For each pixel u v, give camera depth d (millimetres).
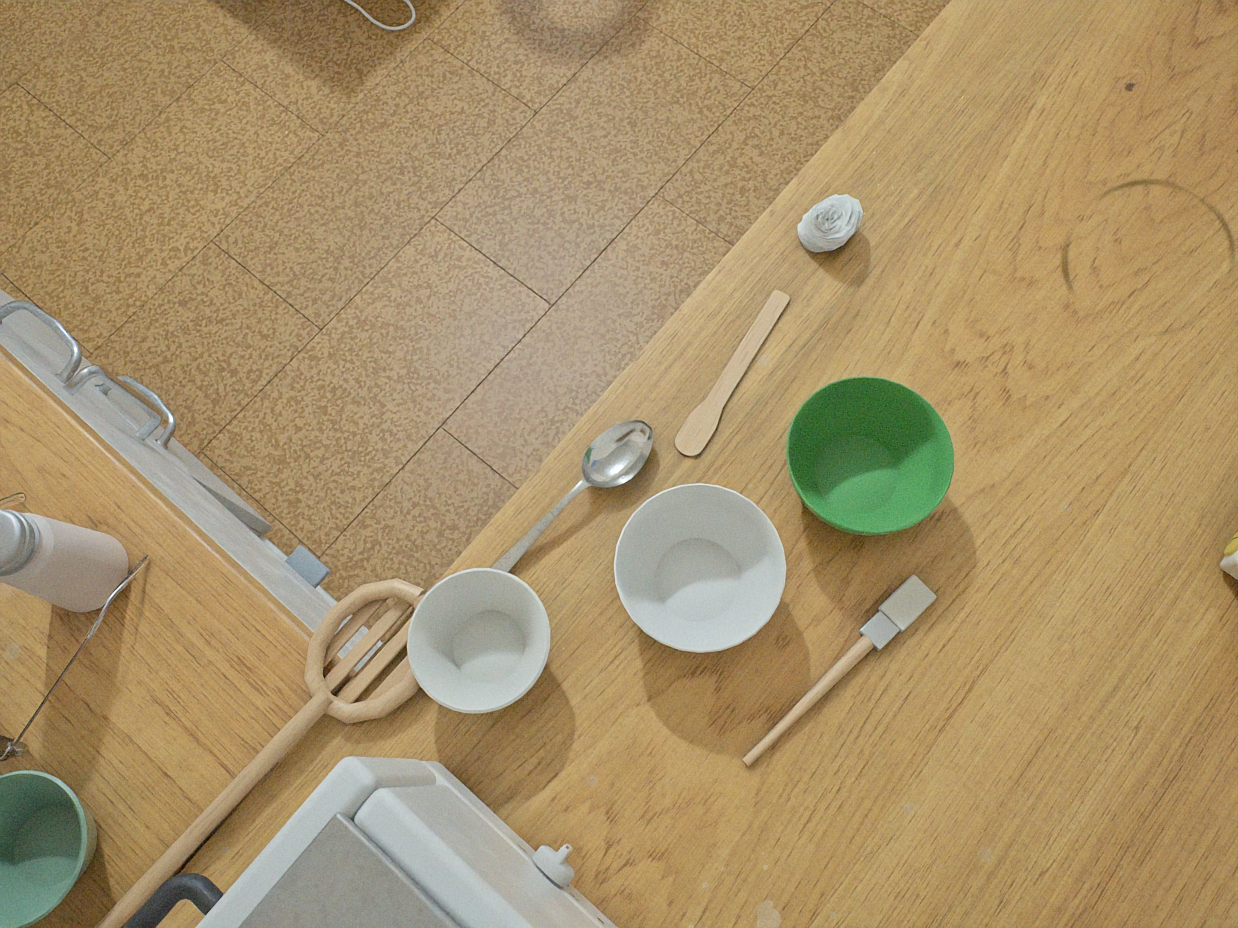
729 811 600
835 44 1856
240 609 656
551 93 1850
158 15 1957
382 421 1647
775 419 682
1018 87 762
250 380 1684
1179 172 730
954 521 652
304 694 635
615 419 687
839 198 704
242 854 605
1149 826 586
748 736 614
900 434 657
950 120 755
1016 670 619
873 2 1884
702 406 684
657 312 1689
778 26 1876
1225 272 702
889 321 702
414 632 601
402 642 635
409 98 1862
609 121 1823
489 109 1845
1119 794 593
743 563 640
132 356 1710
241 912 419
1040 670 618
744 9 1893
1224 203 720
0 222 1814
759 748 604
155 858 607
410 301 1719
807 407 637
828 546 651
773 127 1802
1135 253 710
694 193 1764
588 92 1847
